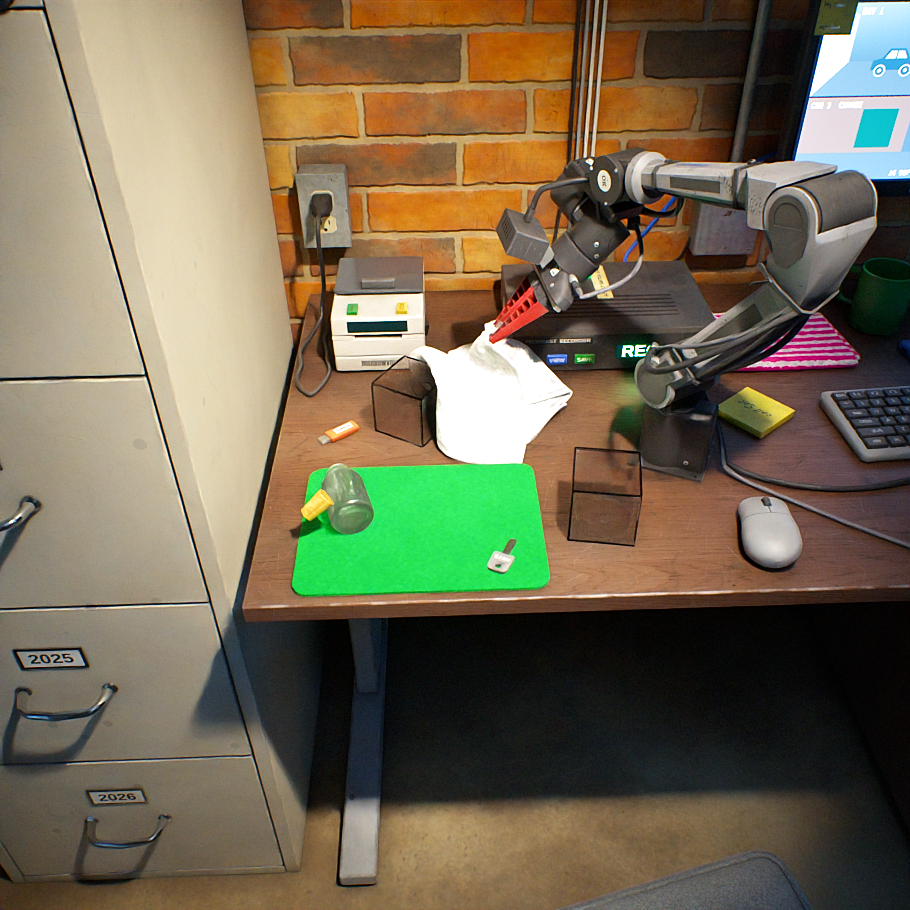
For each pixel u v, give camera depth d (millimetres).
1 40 639
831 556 964
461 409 1104
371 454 1114
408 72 1253
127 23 734
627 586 931
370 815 1469
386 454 1114
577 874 1427
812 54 1177
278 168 1333
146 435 867
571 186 1057
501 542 980
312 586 929
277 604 915
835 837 1473
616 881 1418
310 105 1276
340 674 1747
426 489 1053
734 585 931
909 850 1454
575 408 1191
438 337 1343
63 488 906
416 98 1276
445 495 1044
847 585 930
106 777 1241
